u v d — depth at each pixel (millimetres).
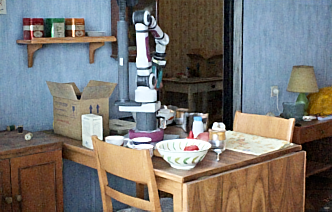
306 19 4682
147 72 2585
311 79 4299
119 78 2599
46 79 3024
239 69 4154
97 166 2413
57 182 2591
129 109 2610
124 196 2290
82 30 3012
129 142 2486
